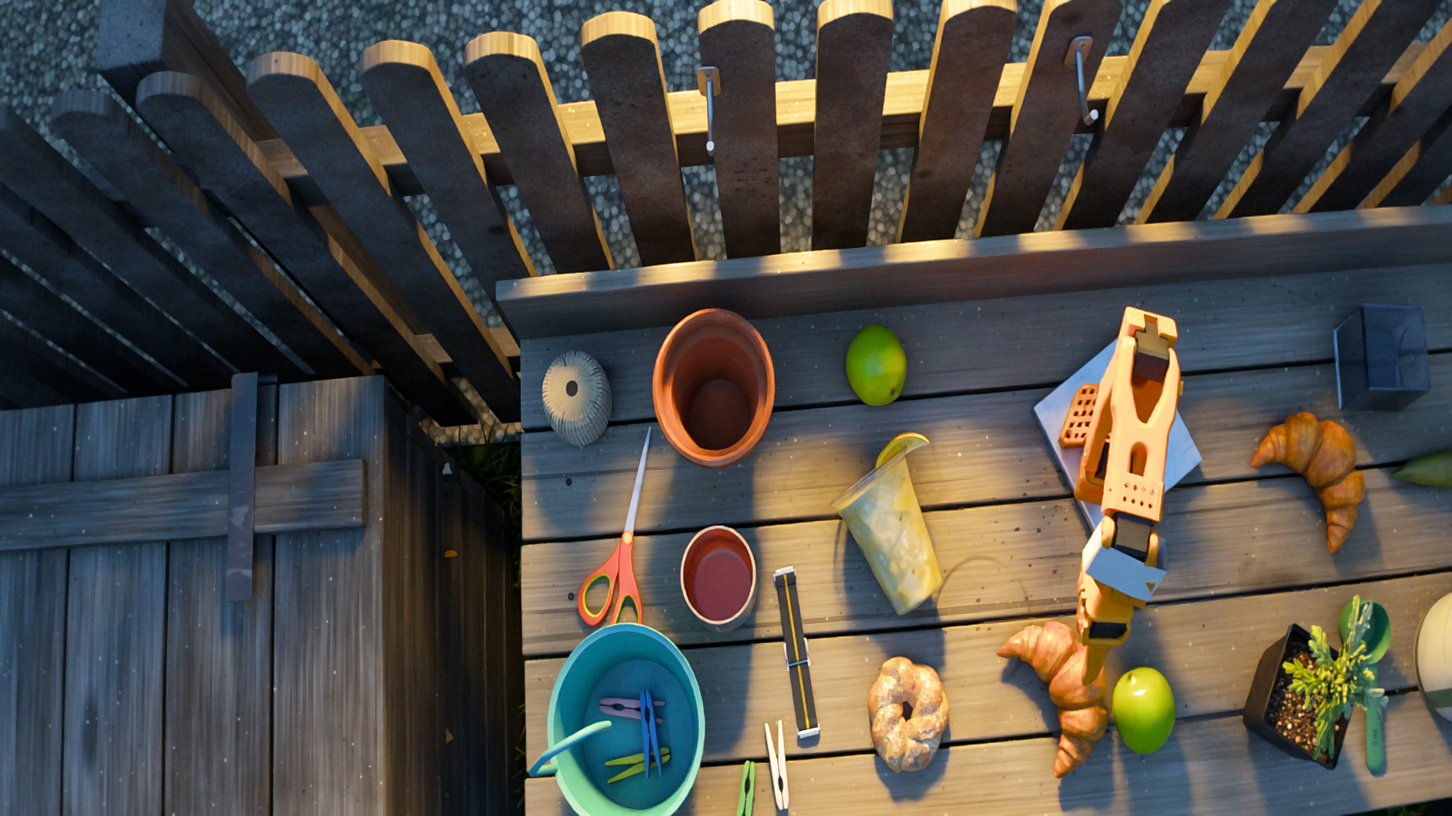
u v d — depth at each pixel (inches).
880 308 55.54
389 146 53.35
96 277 58.69
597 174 55.51
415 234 57.57
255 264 59.13
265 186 51.78
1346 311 54.36
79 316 64.44
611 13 43.86
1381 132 53.63
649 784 51.98
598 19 44.00
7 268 57.59
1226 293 54.82
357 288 62.70
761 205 57.32
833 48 45.47
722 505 54.24
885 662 51.97
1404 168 57.96
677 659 49.04
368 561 54.10
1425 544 52.17
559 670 53.23
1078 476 52.92
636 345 55.81
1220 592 52.35
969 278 52.86
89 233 54.16
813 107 52.62
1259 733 50.05
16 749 53.21
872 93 48.64
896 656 52.60
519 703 83.48
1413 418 53.26
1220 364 54.23
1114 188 57.88
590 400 52.55
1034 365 54.68
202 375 72.87
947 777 51.56
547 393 52.68
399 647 57.93
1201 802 50.73
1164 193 58.68
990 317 55.19
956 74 47.66
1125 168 55.98
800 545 53.73
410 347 71.19
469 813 68.76
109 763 52.92
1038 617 75.05
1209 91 51.29
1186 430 53.03
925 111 50.66
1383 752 50.31
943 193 57.36
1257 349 54.26
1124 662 52.01
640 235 59.43
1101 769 51.25
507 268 61.86
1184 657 51.89
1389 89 51.99
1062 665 50.45
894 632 52.86
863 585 53.27
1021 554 53.14
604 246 61.14
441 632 65.34
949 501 53.75
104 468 55.55
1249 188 58.61
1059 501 53.50
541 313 53.23
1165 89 49.45
